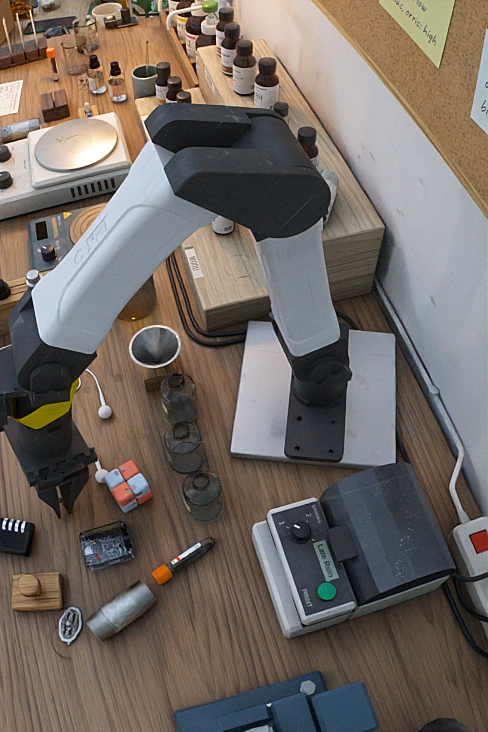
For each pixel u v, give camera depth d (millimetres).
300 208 480
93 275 497
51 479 670
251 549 732
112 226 479
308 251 558
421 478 776
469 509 753
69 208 1029
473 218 637
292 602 648
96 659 663
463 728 285
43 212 1026
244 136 484
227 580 713
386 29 660
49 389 566
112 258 487
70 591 704
